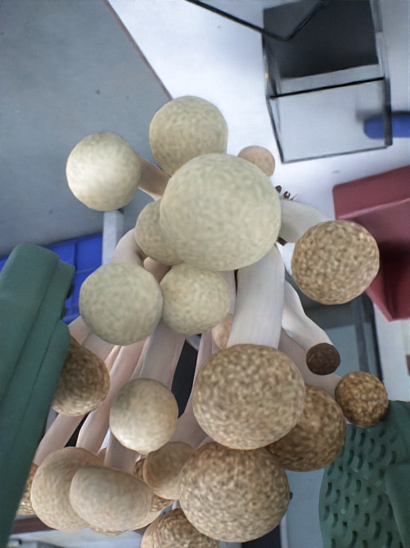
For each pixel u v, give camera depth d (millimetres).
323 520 156
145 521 200
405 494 128
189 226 125
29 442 99
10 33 1660
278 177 759
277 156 730
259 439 125
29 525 1894
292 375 124
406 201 731
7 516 88
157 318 130
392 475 132
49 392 109
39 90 1813
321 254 130
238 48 608
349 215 749
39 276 130
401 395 2348
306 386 143
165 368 140
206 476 133
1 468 92
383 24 591
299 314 160
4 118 1897
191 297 134
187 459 145
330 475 161
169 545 161
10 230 2342
